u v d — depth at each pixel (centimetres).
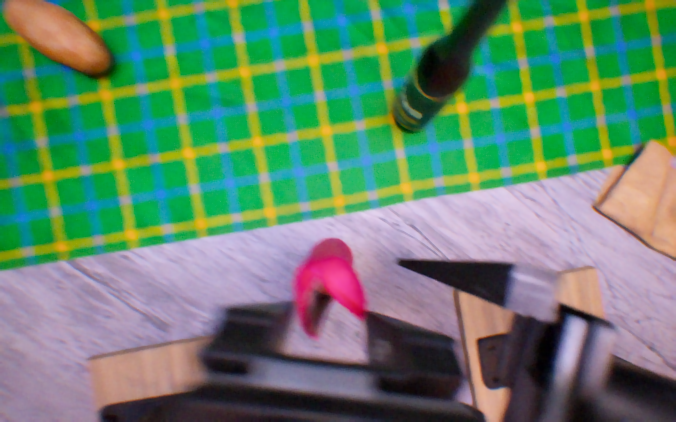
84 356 37.8
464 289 14.7
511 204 38.7
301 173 38.1
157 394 36.5
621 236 39.0
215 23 37.7
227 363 9.0
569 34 38.6
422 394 10.3
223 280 38.1
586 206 38.9
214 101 37.8
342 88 38.1
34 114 37.4
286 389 8.2
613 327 10.9
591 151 38.8
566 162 38.7
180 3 37.6
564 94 38.6
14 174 37.4
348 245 38.3
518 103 38.5
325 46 38.0
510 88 38.5
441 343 11.0
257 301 38.1
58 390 37.7
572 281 37.4
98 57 34.2
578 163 38.7
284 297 38.2
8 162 37.4
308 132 38.1
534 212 38.8
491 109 38.5
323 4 38.0
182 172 37.8
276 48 37.9
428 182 38.4
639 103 38.9
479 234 38.6
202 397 7.5
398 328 11.7
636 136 38.9
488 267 13.8
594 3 38.7
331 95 38.0
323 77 37.9
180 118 37.7
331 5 38.0
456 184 38.5
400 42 38.2
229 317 10.6
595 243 38.9
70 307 37.7
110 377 36.4
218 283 38.0
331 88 38.1
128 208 37.7
